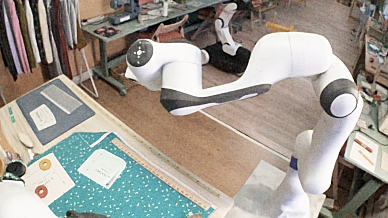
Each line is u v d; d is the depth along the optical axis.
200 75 0.588
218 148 2.242
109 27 2.360
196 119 2.523
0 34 1.432
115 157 0.955
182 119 2.502
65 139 0.988
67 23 1.886
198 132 2.380
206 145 2.258
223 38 3.253
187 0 3.365
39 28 1.633
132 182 0.875
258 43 0.539
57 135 0.994
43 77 2.321
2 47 1.544
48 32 1.825
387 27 3.253
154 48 0.542
